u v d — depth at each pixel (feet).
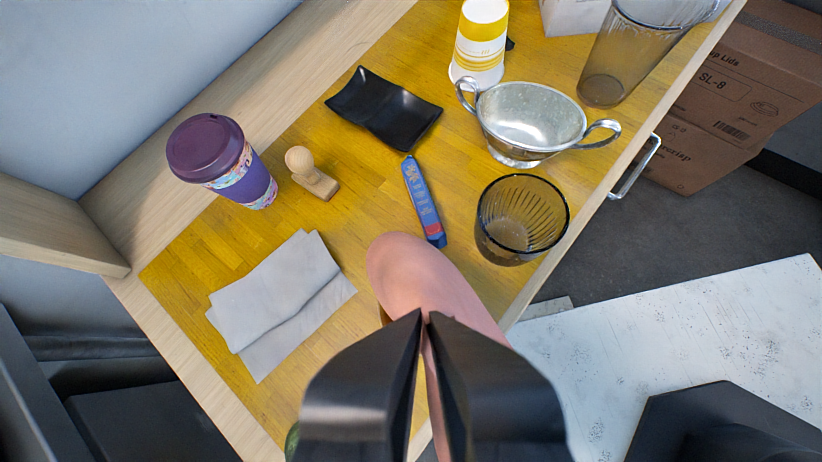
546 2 1.463
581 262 3.992
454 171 1.317
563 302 3.825
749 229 3.877
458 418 0.320
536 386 0.216
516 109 1.261
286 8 1.771
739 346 1.179
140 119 1.540
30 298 1.635
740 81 2.831
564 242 1.169
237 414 1.111
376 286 0.862
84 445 1.252
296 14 1.767
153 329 1.254
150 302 1.295
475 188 1.280
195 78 1.622
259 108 1.570
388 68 1.547
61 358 1.680
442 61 1.520
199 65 1.601
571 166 1.260
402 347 0.299
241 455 1.067
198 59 1.581
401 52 1.571
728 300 1.234
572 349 1.244
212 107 1.611
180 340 1.226
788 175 3.900
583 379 1.206
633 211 4.123
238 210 1.383
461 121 1.394
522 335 1.283
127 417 2.036
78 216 1.402
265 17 1.712
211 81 1.692
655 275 3.836
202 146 1.039
